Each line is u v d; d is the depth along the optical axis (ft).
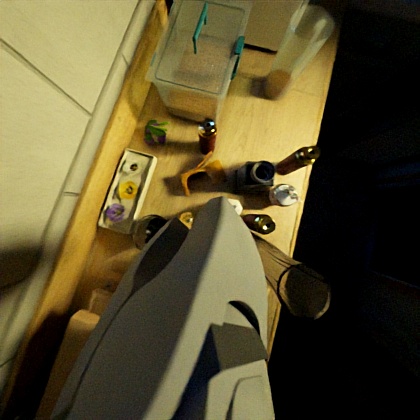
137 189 1.107
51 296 0.880
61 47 0.629
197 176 1.140
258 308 0.227
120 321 0.165
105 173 1.028
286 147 1.174
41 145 0.659
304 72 1.250
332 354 3.559
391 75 1.930
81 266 1.055
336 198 4.066
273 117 1.205
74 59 0.688
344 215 4.010
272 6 0.988
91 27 0.720
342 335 3.191
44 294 0.847
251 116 1.208
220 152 1.175
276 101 1.222
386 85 3.006
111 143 1.004
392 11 1.407
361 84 2.133
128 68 1.017
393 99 2.792
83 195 0.913
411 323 2.766
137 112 1.179
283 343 3.659
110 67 0.882
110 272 1.046
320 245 3.925
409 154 3.312
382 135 3.021
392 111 2.750
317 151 0.821
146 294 0.172
